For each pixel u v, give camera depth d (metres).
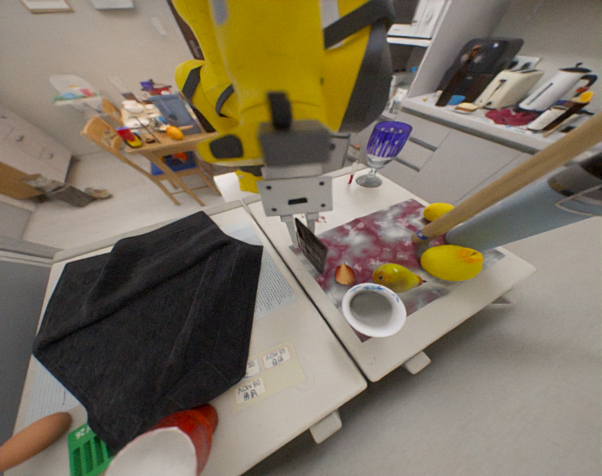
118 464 0.157
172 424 0.171
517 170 0.190
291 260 0.360
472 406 0.220
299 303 0.307
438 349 0.372
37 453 0.189
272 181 0.174
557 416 0.171
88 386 0.240
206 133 1.192
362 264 0.351
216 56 0.298
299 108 0.134
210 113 0.407
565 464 0.140
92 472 0.191
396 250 0.360
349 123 0.216
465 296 0.310
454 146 1.156
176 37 1.913
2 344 0.276
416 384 0.304
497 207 0.268
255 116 0.138
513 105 1.101
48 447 0.209
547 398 0.190
